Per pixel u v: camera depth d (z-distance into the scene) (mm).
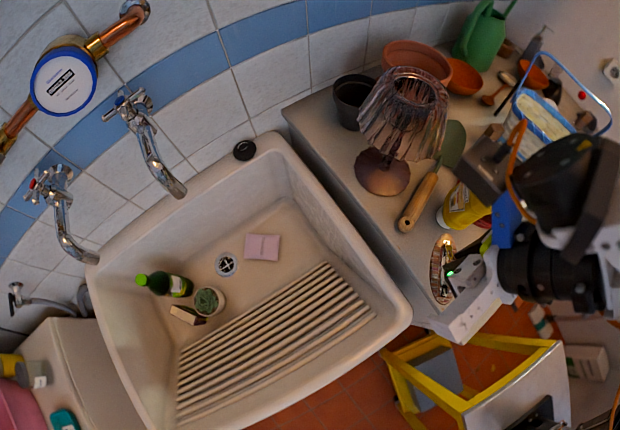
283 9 299
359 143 459
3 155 140
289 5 297
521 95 388
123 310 492
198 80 330
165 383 461
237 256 698
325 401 1048
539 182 95
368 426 981
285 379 390
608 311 80
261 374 413
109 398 456
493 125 376
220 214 598
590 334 749
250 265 687
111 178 361
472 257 209
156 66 266
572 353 833
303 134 474
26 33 104
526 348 424
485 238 220
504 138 415
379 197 421
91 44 155
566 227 91
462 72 491
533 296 134
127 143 334
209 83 347
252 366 450
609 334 603
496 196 144
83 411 345
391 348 1117
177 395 445
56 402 336
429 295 362
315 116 487
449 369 786
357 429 980
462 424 322
